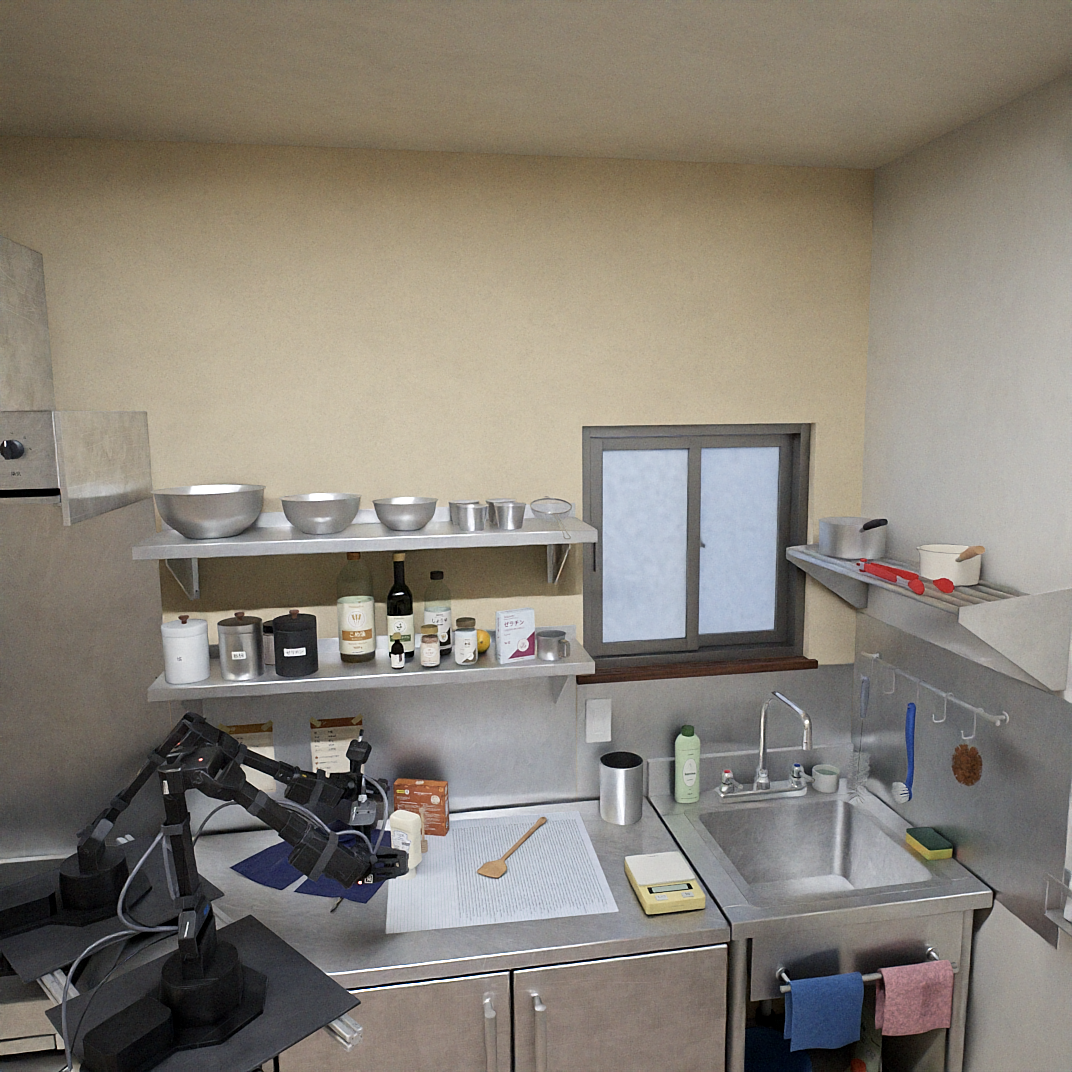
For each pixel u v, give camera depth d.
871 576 1.908
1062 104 1.563
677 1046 1.721
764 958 1.763
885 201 2.134
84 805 2.050
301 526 1.872
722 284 2.148
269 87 1.583
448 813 2.105
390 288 2.010
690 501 2.262
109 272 1.901
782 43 1.417
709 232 2.124
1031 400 1.668
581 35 1.379
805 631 2.346
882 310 2.165
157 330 1.935
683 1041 1.722
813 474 2.269
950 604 1.584
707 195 2.110
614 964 1.670
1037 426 1.655
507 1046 1.655
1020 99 1.666
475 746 2.201
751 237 2.144
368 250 1.990
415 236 2.004
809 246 2.174
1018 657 1.576
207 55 1.437
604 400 2.136
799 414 2.232
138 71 1.499
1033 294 1.653
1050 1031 1.673
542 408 2.112
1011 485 1.732
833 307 2.207
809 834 2.249
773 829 2.228
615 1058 1.700
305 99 1.646
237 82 1.557
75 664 2.002
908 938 1.818
